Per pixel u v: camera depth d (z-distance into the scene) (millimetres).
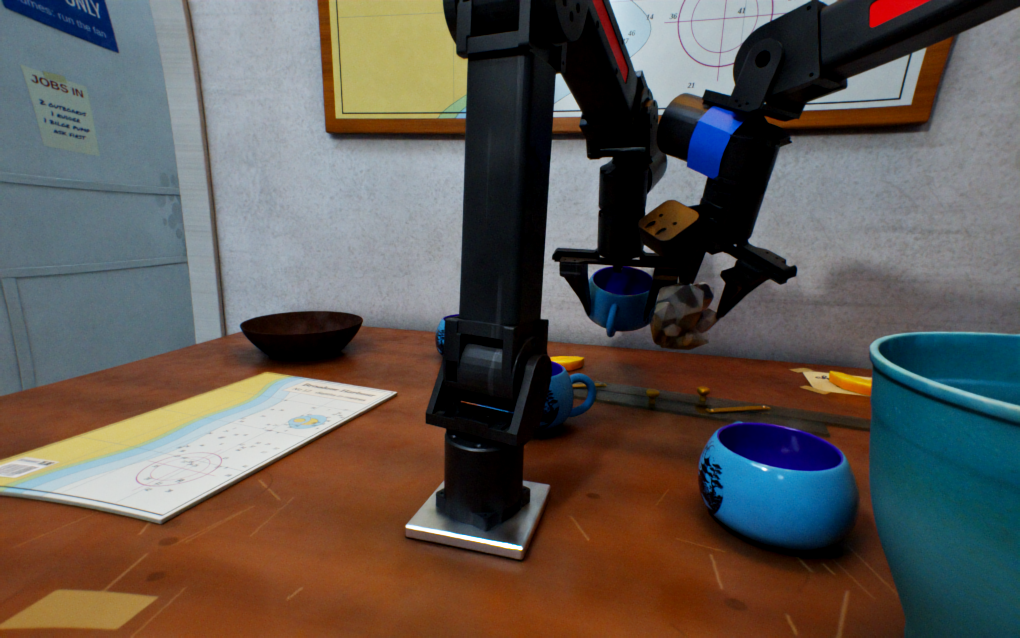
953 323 841
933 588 260
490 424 384
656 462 519
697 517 429
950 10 389
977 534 235
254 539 389
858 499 386
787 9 797
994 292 824
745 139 490
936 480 245
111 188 1922
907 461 259
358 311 1085
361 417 610
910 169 817
